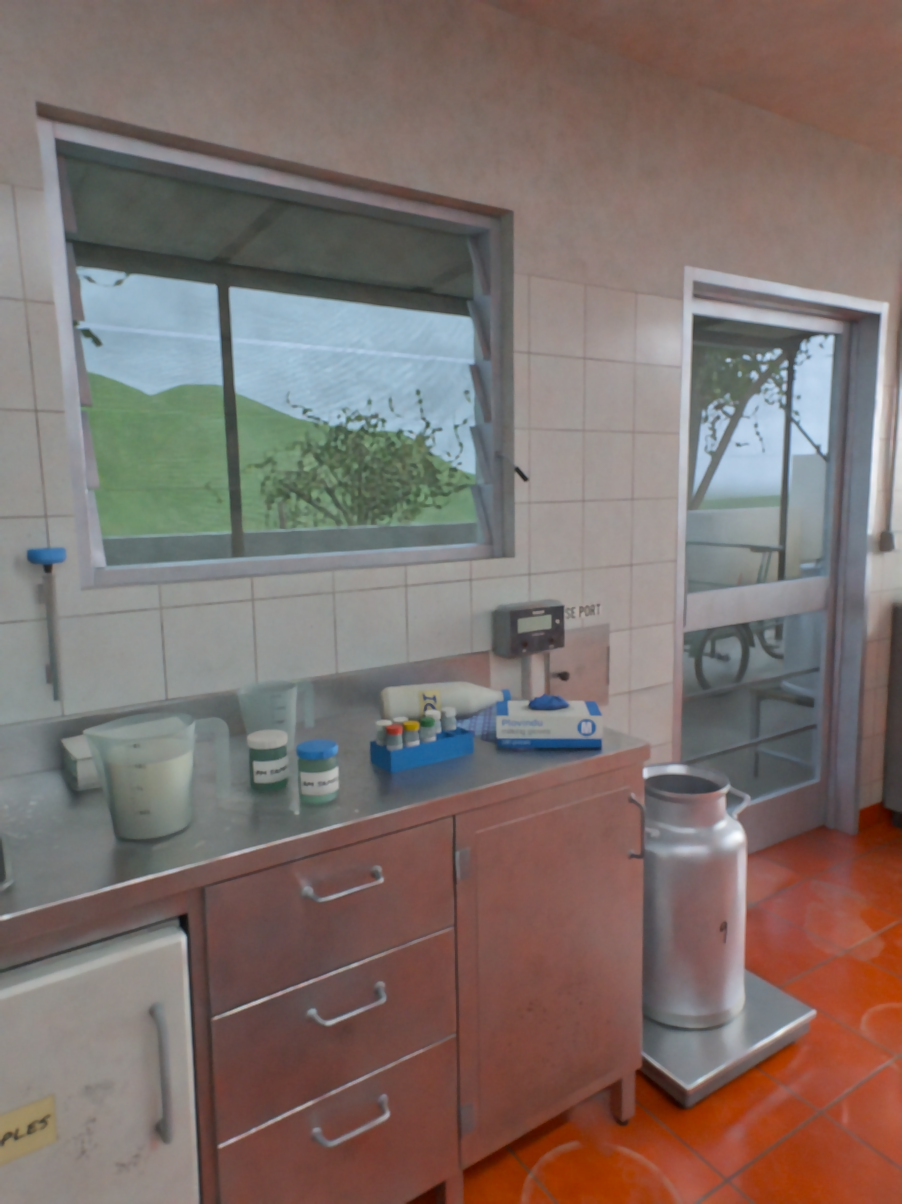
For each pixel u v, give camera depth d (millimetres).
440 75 1939
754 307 2816
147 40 1588
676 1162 1756
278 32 1722
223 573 1831
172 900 1215
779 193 2656
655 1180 1712
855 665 3250
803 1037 2137
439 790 1459
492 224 2128
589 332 2279
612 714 2494
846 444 3187
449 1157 1538
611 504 2397
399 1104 1460
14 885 1142
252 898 1259
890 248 3030
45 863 1207
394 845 1395
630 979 1772
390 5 1853
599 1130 1840
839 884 2930
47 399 1554
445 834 1453
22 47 1480
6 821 1363
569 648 2353
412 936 1436
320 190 1863
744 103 2520
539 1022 1630
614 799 1684
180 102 1631
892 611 3321
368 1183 1440
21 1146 1100
